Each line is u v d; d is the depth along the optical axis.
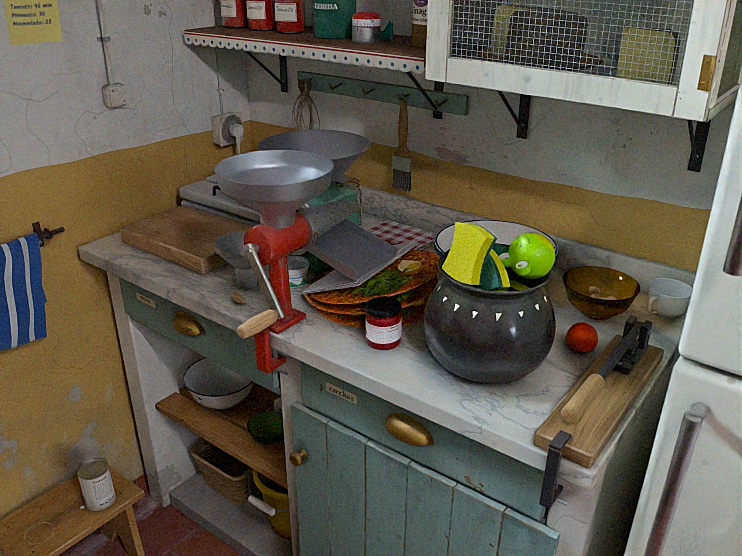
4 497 1.683
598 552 1.226
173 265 1.543
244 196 1.115
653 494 0.923
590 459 0.947
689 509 0.897
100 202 1.681
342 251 1.333
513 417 1.061
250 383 1.819
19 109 1.452
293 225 1.233
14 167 1.479
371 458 1.301
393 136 1.716
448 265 1.095
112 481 1.793
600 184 1.433
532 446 1.000
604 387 1.088
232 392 1.781
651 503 0.930
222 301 1.393
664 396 1.337
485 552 1.202
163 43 1.697
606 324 1.319
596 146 1.408
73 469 1.837
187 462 2.055
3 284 1.466
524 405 1.089
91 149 1.620
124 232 1.631
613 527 1.287
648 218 1.396
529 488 1.093
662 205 1.366
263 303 1.386
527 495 1.101
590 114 1.391
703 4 0.916
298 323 1.316
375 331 1.214
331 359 1.206
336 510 1.438
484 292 1.044
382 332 1.211
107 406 1.875
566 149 1.451
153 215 1.824
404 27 1.582
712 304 0.782
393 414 1.224
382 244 1.363
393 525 1.336
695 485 0.878
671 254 1.393
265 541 1.859
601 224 1.464
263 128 1.988
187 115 1.821
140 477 2.045
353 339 1.265
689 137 1.289
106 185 1.681
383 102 1.696
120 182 1.712
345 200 1.374
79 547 1.887
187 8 1.724
